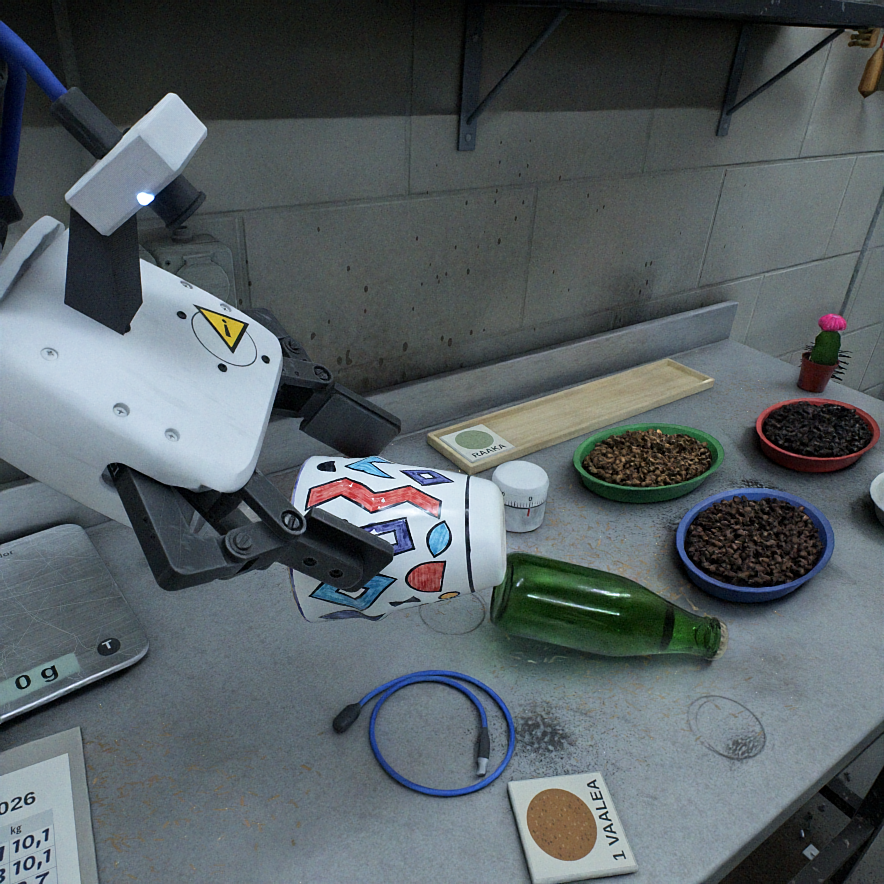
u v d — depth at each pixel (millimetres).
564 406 1036
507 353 1032
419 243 859
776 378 1167
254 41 655
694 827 500
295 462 869
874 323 1707
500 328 1001
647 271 1130
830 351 1095
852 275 1405
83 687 577
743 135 1114
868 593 722
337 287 822
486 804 508
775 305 1403
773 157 1183
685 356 1228
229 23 637
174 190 223
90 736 539
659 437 927
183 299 288
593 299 1086
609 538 779
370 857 472
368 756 536
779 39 1061
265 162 711
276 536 264
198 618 649
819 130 1223
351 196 781
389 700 581
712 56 998
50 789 497
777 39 1059
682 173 1072
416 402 938
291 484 840
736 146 1116
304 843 478
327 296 820
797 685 615
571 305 1064
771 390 1127
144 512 239
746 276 1298
